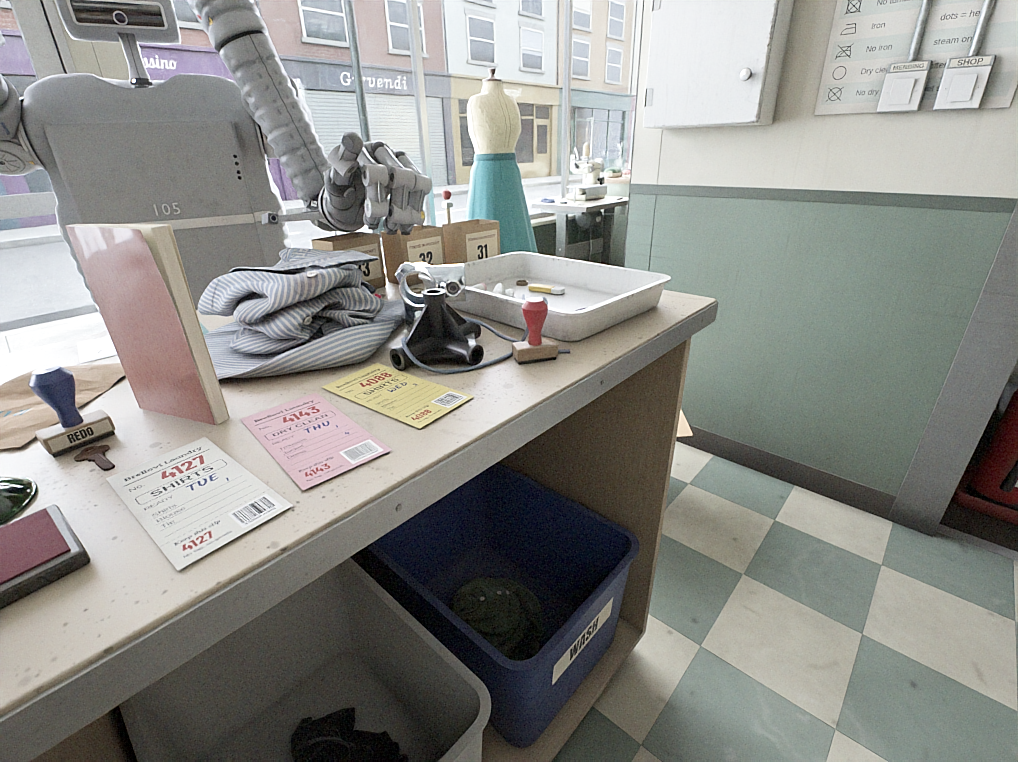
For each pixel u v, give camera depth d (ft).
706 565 4.722
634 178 5.839
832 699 3.527
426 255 2.928
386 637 3.051
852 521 5.203
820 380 5.199
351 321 1.930
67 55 5.656
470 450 1.339
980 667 3.690
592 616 3.032
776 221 4.962
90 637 0.807
